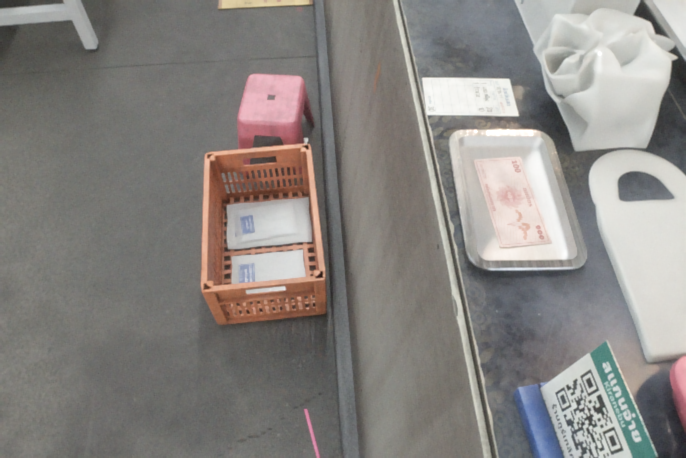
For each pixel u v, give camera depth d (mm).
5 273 1718
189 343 1589
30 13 2135
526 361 604
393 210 989
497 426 565
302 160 1722
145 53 2321
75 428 1450
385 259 1051
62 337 1597
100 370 1542
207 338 1598
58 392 1505
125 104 2146
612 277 663
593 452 480
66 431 1445
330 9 2065
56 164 1974
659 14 869
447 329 686
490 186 736
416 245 834
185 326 1619
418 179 827
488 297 649
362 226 1309
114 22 2448
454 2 979
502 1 982
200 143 2027
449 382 675
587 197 732
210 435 1444
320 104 2014
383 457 1043
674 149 782
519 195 728
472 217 706
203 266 1460
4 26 2448
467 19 951
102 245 1778
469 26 940
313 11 2480
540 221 704
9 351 1571
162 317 1635
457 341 649
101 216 1843
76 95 2178
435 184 760
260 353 1573
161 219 1835
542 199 725
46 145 2027
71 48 2347
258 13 2474
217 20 2447
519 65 883
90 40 2274
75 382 1522
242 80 2219
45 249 1769
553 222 704
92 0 2549
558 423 536
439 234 723
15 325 1618
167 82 2216
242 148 1841
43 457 1406
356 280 1387
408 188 885
